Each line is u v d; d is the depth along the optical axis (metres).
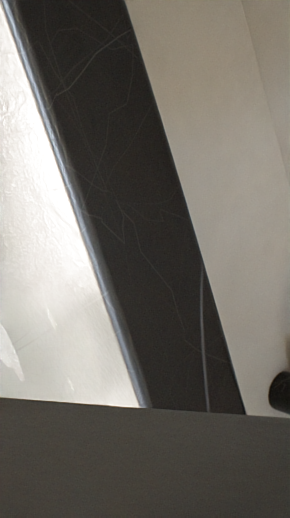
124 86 0.271
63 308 0.298
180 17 0.310
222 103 0.325
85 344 0.300
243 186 0.336
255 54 0.340
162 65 0.310
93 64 0.264
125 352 0.289
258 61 0.341
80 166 0.268
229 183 0.333
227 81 0.325
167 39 0.309
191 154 0.322
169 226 0.287
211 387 0.307
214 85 0.322
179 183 0.287
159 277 0.289
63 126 0.263
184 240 0.291
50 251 0.288
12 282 0.310
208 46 0.318
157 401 0.297
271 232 0.347
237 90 0.328
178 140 0.318
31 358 0.325
